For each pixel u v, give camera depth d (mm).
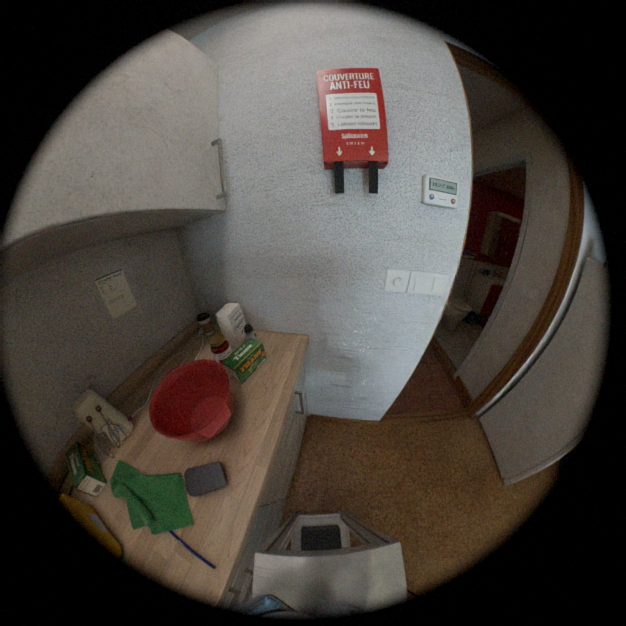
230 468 227
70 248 146
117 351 332
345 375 732
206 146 292
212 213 439
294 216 431
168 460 211
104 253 273
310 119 270
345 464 741
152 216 256
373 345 601
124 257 345
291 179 375
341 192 334
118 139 90
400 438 820
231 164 373
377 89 160
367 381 723
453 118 154
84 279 222
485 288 1474
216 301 684
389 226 381
